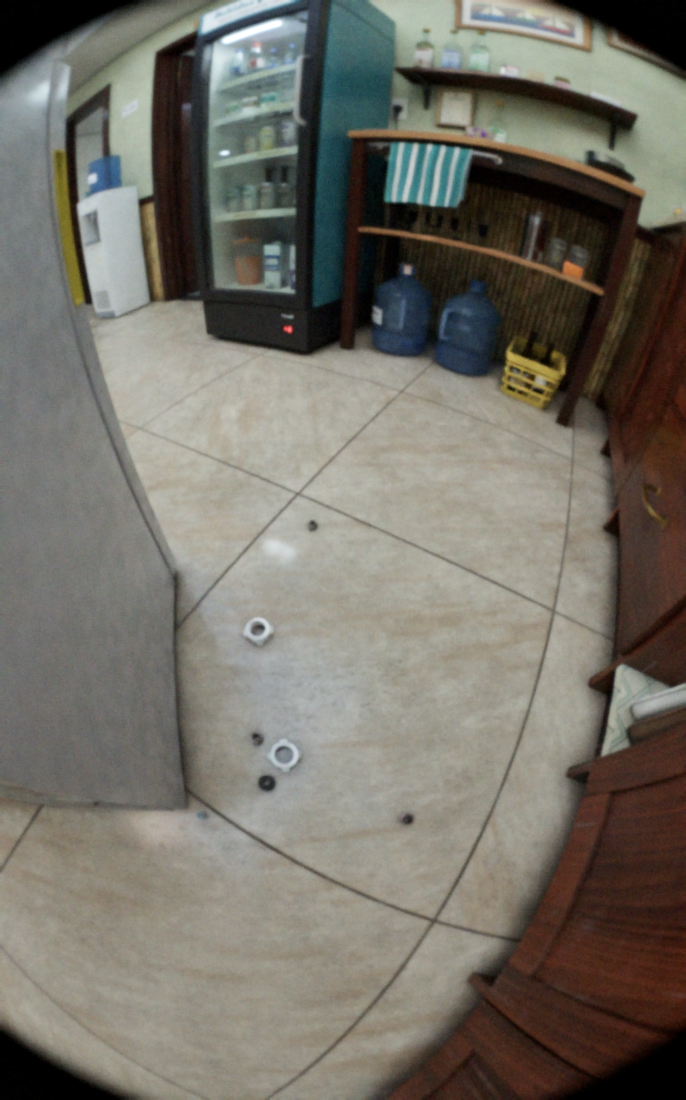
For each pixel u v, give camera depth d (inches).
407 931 12.77
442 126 28.77
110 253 59.93
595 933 6.42
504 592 27.23
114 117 33.20
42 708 7.62
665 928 3.79
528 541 30.67
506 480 35.68
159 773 14.50
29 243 6.02
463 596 26.87
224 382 45.81
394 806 17.80
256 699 21.45
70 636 10.28
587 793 14.09
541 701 21.80
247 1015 8.08
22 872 10.89
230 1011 8.11
